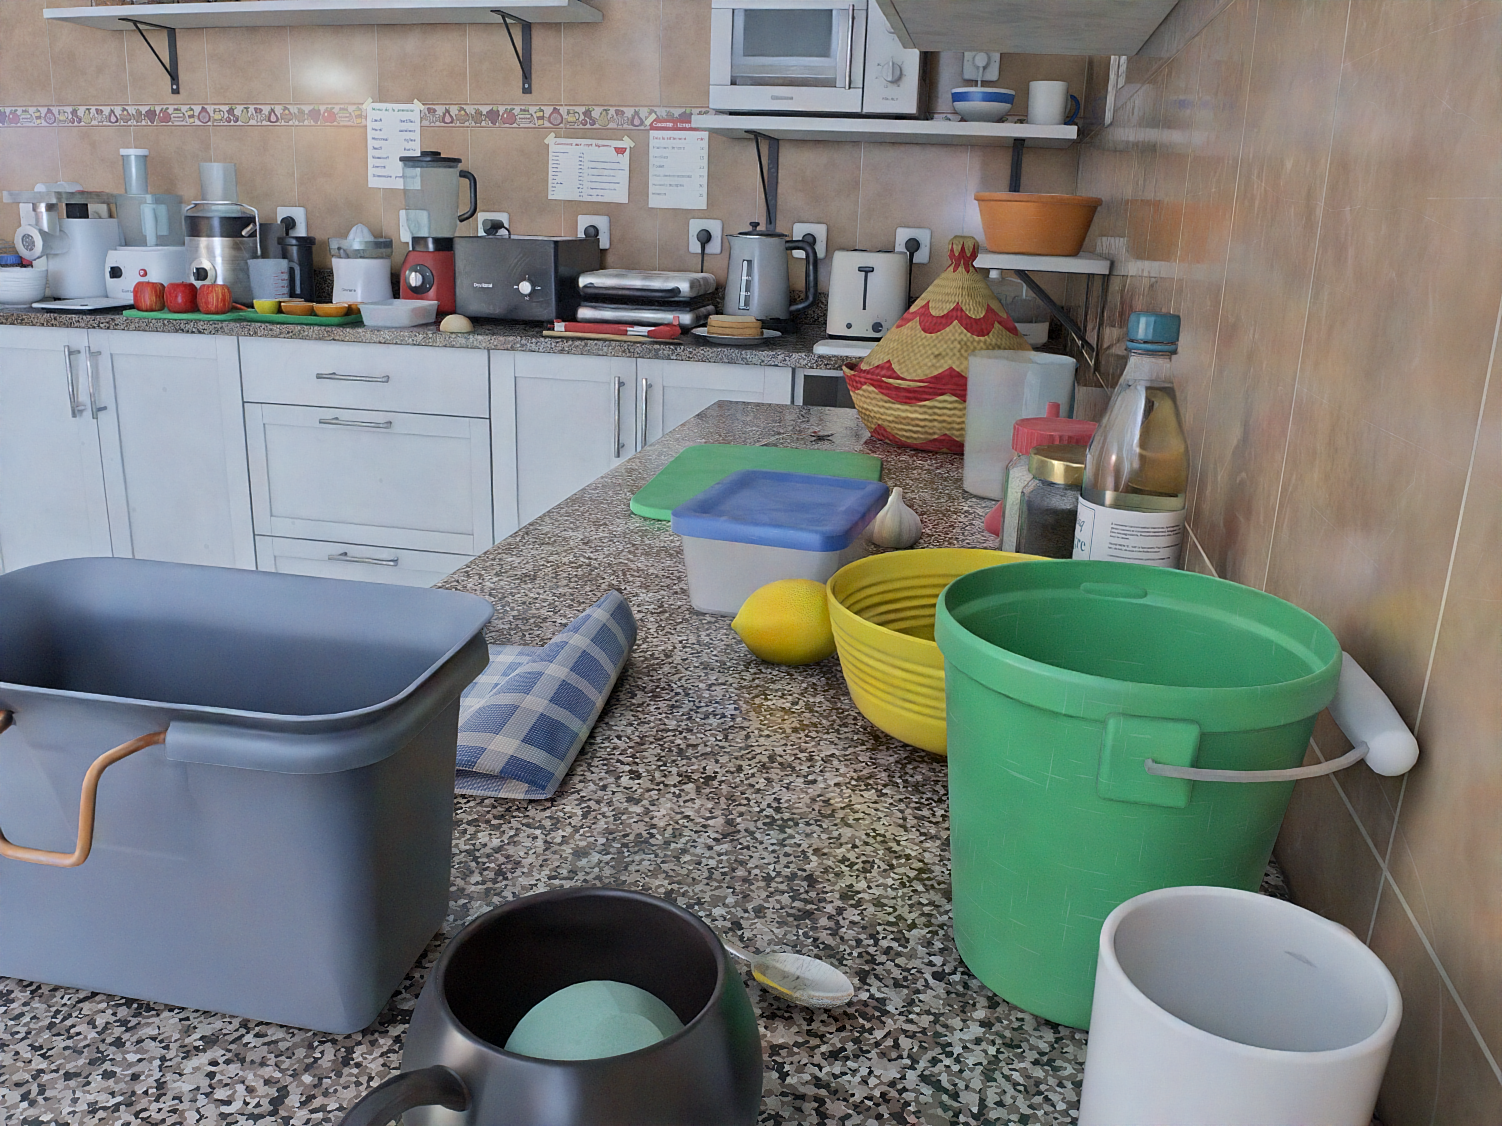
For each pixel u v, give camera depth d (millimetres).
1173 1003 373
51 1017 422
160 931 416
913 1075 415
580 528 1099
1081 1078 416
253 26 2983
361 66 2957
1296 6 683
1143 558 727
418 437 2565
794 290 2881
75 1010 427
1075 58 2630
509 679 678
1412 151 467
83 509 2794
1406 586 438
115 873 411
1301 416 609
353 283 2841
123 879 411
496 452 2530
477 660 445
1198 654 504
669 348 2363
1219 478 809
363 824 392
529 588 925
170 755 369
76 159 3184
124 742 384
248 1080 398
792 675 773
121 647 493
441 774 455
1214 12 971
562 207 2955
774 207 2848
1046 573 518
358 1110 287
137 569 495
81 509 2795
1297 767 418
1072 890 418
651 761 646
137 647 492
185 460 2699
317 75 2985
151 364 2649
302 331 2511
